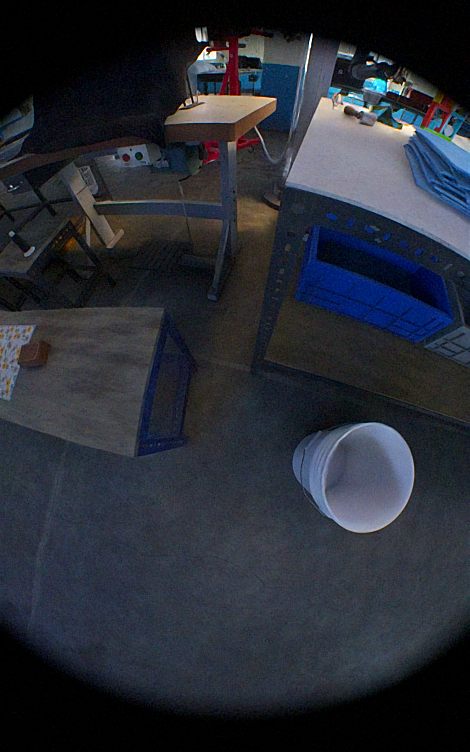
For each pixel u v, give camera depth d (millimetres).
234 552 680
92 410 395
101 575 617
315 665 479
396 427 825
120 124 265
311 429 830
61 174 607
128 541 679
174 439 634
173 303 1008
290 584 631
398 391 673
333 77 1250
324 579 632
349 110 339
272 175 1465
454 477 736
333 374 692
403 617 530
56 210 1421
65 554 633
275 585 631
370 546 668
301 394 874
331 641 522
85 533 675
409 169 223
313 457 541
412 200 180
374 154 231
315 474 499
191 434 824
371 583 609
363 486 610
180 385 751
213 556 673
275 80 1393
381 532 684
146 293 1031
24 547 617
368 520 443
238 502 745
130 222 1247
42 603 529
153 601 595
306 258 721
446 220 173
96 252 1158
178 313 990
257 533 705
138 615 566
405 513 703
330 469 774
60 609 532
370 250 765
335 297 695
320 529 704
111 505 724
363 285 576
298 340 729
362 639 512
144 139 305
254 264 1088
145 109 285
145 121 263
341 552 668
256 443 815
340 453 792
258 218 1229
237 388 881
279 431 829
